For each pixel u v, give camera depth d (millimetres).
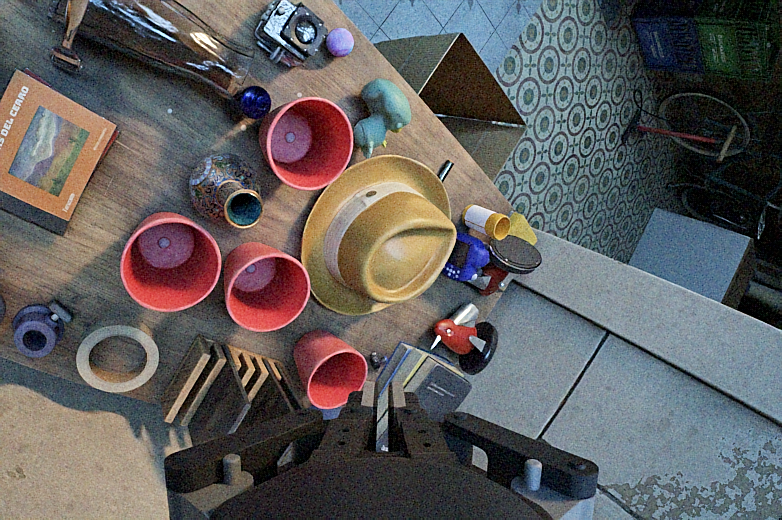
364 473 57
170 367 542
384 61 559
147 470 492
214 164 432
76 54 331
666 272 2882
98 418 512
